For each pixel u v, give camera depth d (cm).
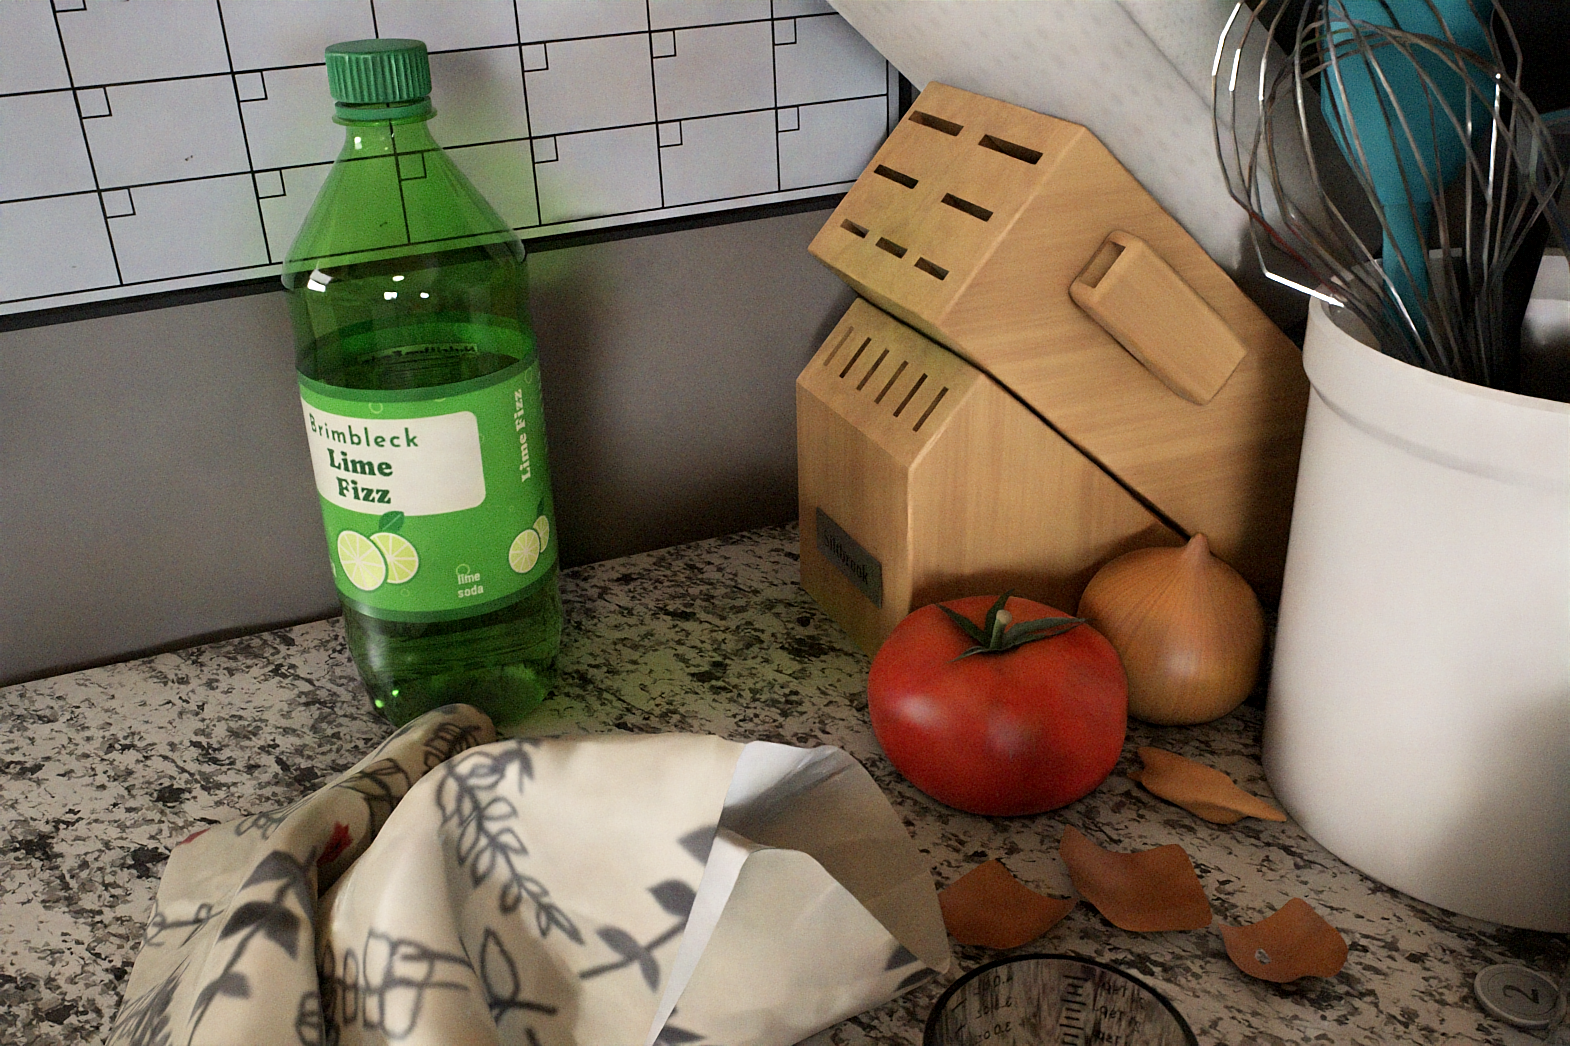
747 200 67.2
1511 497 40.8
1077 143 51.2
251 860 48.2
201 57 55.9
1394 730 45.8
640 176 64.7
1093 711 49.4
